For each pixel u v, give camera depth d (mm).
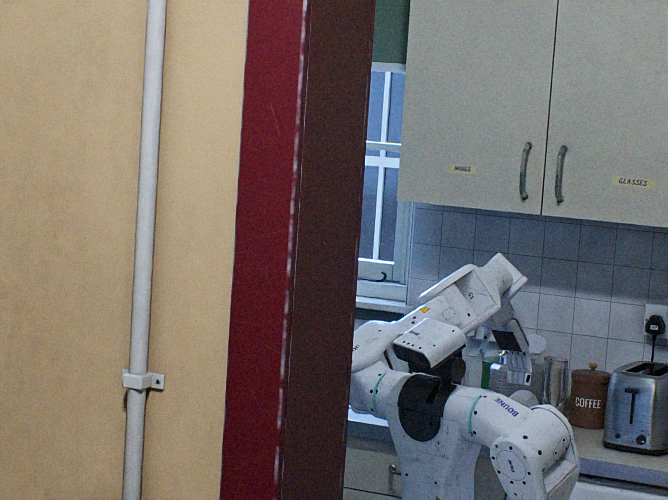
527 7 4041
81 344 1748
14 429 1794
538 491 2962
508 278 3634
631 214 3970
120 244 1718
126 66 1698
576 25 3993
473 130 4125
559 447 2994
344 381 1779
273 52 1610
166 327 1702
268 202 1625
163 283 1699
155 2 1652
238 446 1660
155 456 1720
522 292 4411
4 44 1761
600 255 4312
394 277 4688
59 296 1756
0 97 1769
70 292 1749
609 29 3959
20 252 1773
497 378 4111
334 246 1715
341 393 1774
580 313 4347
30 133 1756
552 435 2985
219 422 1684
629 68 3945
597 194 4002
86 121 1724
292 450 1672
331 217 1700
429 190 4188
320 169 1662
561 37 4011
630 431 3904
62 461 1770
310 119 1628
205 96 1662
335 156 1693
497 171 4107
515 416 3012
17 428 1792
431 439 3102
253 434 1652
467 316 3425
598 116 3986
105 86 1711
